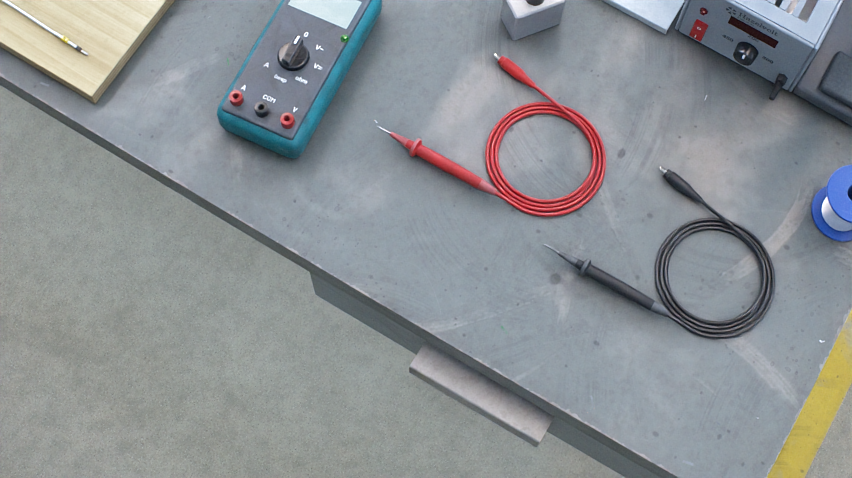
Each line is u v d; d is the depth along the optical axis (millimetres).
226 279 2010
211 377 1956
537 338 1110
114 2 1197
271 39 1158
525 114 1179
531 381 1097
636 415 1088
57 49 1179
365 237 1139
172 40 1203
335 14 1168
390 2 1221
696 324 1114
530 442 1163
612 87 1195
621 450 1096
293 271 2017
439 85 1192
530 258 1135
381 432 1933
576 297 1124
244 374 1959
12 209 2044
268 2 1219
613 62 1204
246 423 1933
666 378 1100
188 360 1964
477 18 1217
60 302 1992
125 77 1189
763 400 1095
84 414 1931
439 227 1144
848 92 1163
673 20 1221
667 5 1217
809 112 1191
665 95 1193
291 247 1134
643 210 1153
